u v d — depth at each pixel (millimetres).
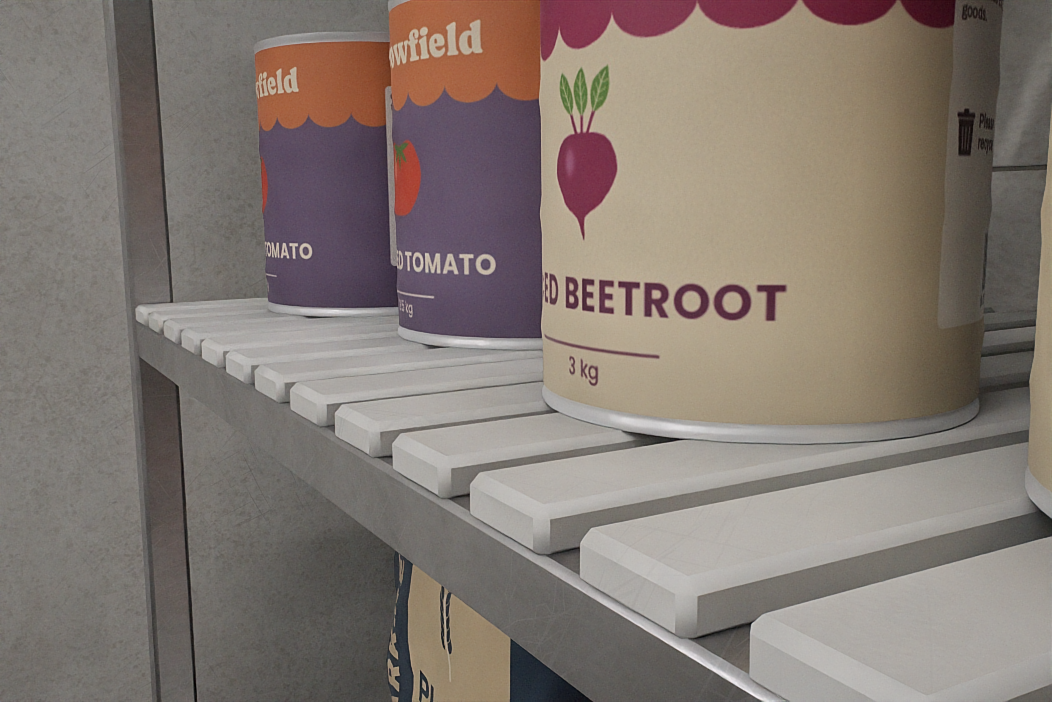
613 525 227
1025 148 649
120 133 730
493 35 475
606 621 218
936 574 196
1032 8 638
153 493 771
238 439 949
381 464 332
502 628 262
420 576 725
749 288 295
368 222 640
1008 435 325
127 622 920
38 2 825
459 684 666
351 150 633
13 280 841
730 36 286
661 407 311
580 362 333
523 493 253
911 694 151
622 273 313
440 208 500
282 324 614
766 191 290
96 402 884
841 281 293
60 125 844
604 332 321
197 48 889
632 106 304
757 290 295
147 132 737
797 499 245
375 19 965
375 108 631
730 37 286
